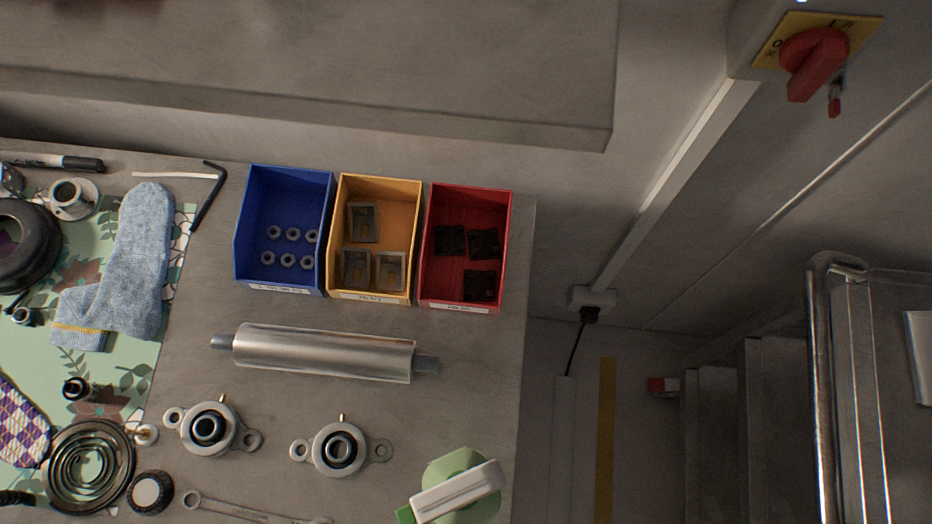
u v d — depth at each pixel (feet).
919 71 2.141
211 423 2.655
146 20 1.322
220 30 1.314
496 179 3.177
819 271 2.667
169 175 2.986
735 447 4.751
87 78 1.296
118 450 2.622
